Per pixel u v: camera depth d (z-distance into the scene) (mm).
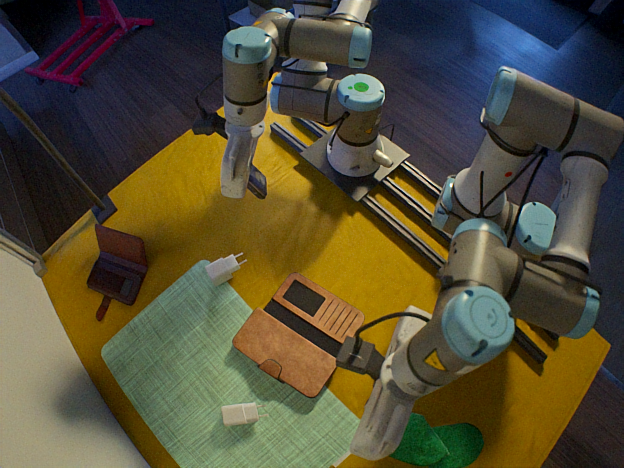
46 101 2369
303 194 826
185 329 697
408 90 2158
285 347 654
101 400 619
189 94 2219
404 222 786
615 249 1630
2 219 1261
